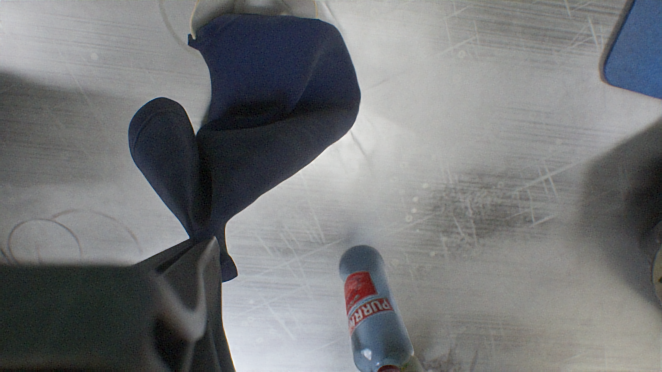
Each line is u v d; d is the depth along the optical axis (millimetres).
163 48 301
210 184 265
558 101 337
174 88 312
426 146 344
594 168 363
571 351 443
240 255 370
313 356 420
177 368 68
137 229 353
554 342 437
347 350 421
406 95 326
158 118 185
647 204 380
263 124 257
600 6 311
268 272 379
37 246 353
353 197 356
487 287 403
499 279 401
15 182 330
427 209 366
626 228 389
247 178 170
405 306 405
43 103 309
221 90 249
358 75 318
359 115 330
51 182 332
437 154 347
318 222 363
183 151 173
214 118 270
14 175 328
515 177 360
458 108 333
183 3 290
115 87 308
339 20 302
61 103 310
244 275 378
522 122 342
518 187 364
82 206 342
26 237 349
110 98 311
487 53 319
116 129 320
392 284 394
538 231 383
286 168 194
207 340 111
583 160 359
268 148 191
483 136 344
